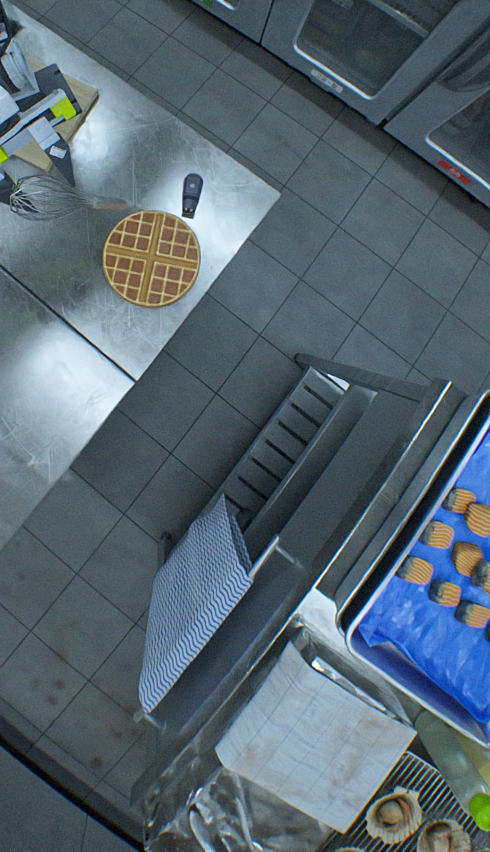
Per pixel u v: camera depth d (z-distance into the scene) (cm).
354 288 141.7
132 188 65.0
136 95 68.1
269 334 138.9
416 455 57.1
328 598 53.5
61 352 60.3
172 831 42.9
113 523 127.8
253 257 144.0
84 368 59.8
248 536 88.4
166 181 65.2
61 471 57.1
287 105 155.1
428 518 47.5
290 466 113.3
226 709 50.7
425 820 46.6
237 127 153.4
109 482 130.3
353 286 141.8
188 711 56.9
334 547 56.0
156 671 61.5
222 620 60.9
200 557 77.7
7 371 59.8
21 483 56.8
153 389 135.8
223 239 63.4
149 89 156.7
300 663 47.7
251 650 54.5
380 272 142.7
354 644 45.9
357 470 66.2
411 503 52.4
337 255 143.9
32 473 57.1
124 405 134.8
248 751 44.5
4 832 83.8
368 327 139.1
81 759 113.2
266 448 114.3
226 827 43.0
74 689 117.8
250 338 138.7
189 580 76.7
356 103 135.5
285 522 88.9
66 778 111.9
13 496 56.5
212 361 137.4
